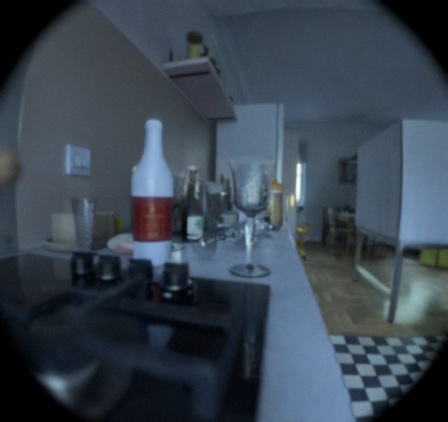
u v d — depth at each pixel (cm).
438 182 158.5
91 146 68.6
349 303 213.8
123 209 85.9
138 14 85.1
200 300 27.1
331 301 219.8
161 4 101.7
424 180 161.7
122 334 19.3
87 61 63.0
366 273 238.1
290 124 535.7
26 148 47.7
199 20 155.2
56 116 55.1
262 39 237.3
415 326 162.3
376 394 100.0
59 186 57.9
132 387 13.3
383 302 211.9
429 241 163.3
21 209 47.4
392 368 118.6
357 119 472.4
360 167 263.9
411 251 415.6
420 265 332.0
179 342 18.7
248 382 14.4
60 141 57.2
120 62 78.1
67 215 49.6
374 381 110.5
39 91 49.1
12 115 43.2
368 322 176.5
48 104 52.3
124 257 47.5
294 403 13.3
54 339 13.8
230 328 19.6
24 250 47.5
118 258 32.8
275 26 214.7
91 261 34.2
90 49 63.3
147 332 19.9
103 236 57.2
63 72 55.2
